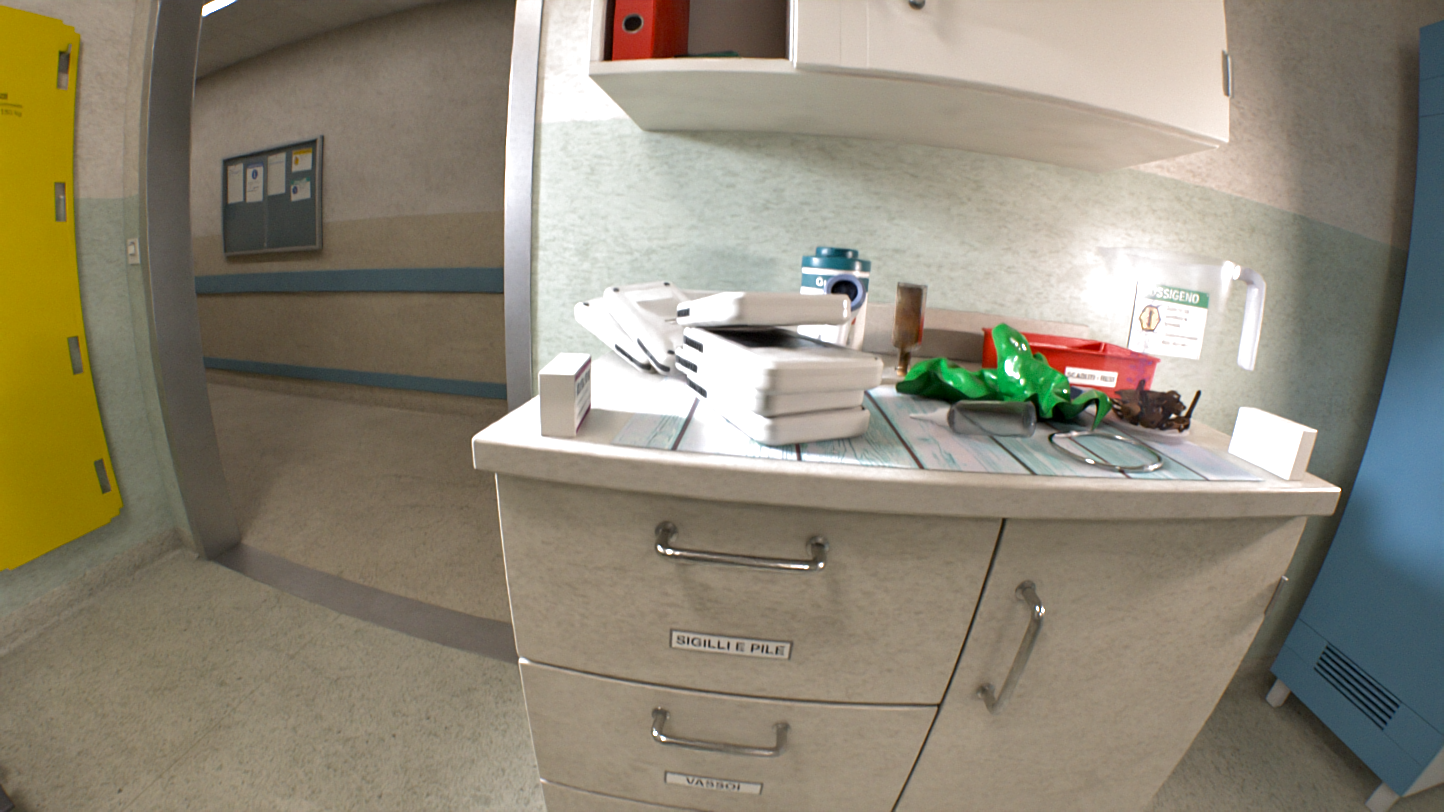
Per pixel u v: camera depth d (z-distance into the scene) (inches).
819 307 16.12
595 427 17.80
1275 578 13.72
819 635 17.13
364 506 77.63
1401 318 23.60
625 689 19.09
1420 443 21.40
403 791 31.89
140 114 40.99
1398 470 23.33
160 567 51.29
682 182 35.27
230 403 123.63
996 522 15.20
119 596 43.54
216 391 134.05
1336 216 25.67
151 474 52.20
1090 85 18.56
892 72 20.29
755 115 29.44
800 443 16.77
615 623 18.28
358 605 53.75
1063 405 17.95
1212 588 14.34
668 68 22.45
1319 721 28.06
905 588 16.21
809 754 18.68
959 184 32.27
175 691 34.14
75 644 34.04
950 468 14.92
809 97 25.00
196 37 44.08
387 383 126.65
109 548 44.77
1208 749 30.52
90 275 41.68
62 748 23.10
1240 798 24.49
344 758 33.51
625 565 17.57
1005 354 22.40
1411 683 17.93
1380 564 23.68
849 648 17.09
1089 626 15.51
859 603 16.59
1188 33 16.62
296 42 108.86
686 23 30.80
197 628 43.19
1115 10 17.27
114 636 37.45
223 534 58.50
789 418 16.19
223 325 134.13
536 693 19.99
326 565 60.40
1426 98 18.23
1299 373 29.54
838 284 26.25
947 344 34.17
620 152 35.38
